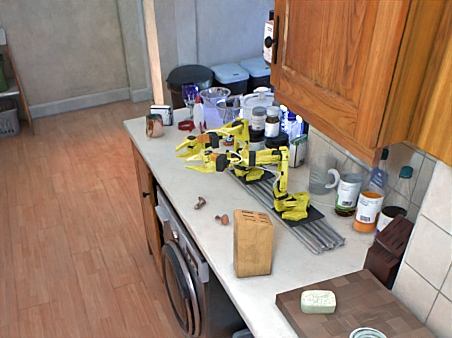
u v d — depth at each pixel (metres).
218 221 1.697
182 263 1.925
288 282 1.420
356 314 1.243
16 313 2.757
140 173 2.457
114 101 5.195
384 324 1.208
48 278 2.975
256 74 3.633
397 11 0.858
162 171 2.019
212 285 1.758
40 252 3.194
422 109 0.990
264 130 1.972
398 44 0.897
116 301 2.756
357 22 0.970
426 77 0.956
